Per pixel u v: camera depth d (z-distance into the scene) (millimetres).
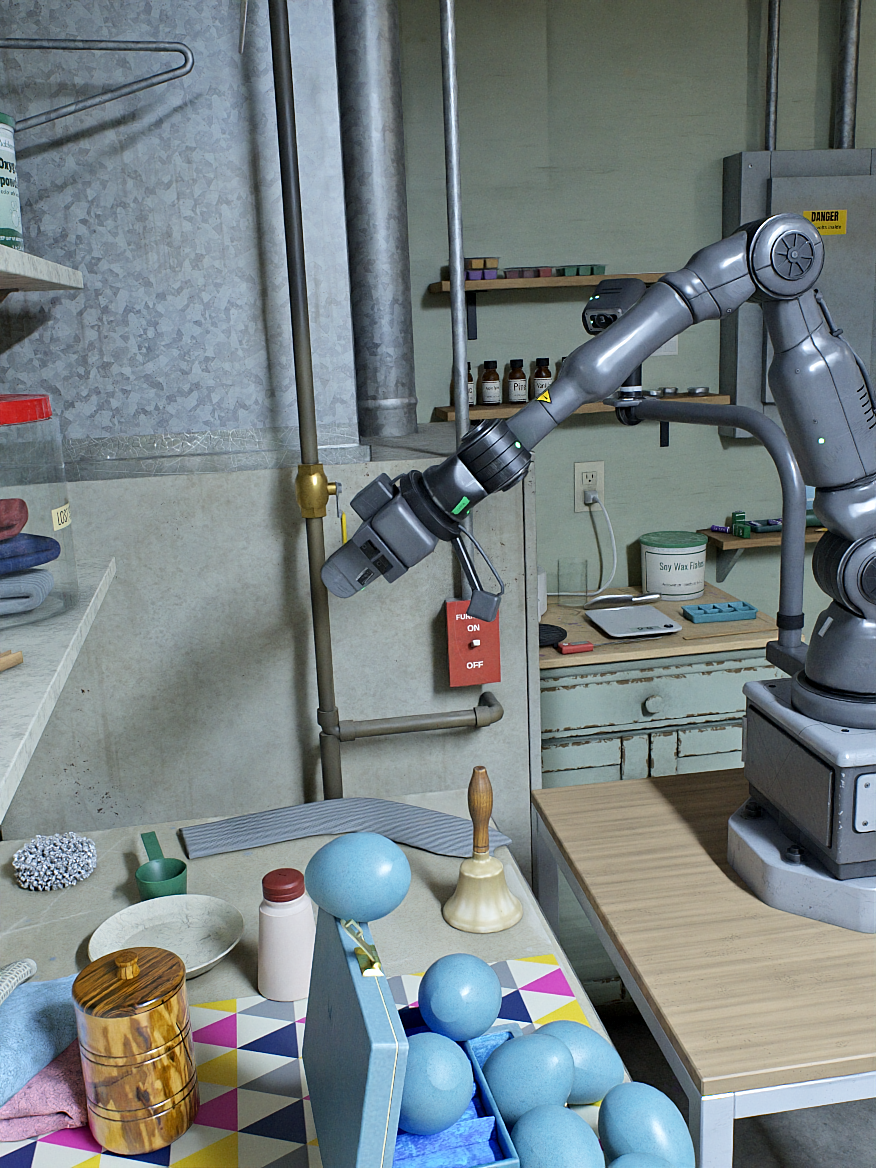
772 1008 910
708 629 2225
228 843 1298
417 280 2358
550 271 2294
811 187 2341
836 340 979
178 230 1310
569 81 2319
